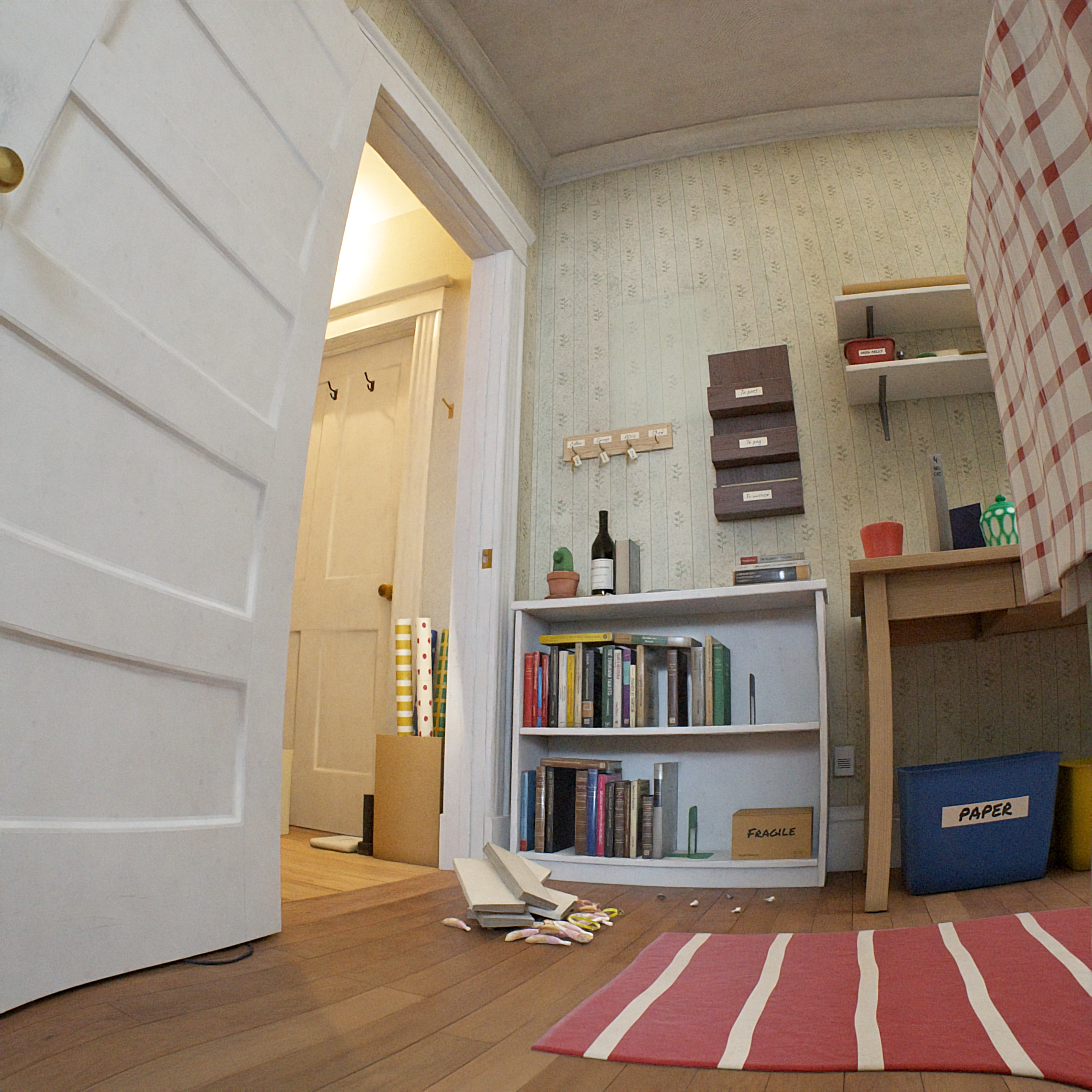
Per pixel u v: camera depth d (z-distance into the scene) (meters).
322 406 3.212
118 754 0.860
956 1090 0.515
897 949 1.007
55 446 0.786
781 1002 0.846
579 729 2.030
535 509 2.547
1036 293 0.353
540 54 2.314
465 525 2.307
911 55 2.082
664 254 2.619
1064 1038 0.576
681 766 2.104
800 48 2.166
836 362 2.264
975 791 1.398
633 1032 0.781
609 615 2.249
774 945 1.155
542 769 2.048
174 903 0.898
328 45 1.405
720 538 2.272
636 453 2.456
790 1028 0.741
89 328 0.826
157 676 0.962
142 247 0.929
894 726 1.921
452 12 2.094
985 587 1.411
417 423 2.825
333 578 2.922
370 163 2.882
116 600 0.880
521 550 2.449
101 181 0.821
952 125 2.279
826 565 2.122
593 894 1.740
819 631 1.844
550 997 0.942
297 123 1.316
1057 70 0.252
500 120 2.569
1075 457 0.323
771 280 2.426
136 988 0.734
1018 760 1.366
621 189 2.779
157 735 0.946
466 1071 0.659
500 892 1.362
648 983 0.991
